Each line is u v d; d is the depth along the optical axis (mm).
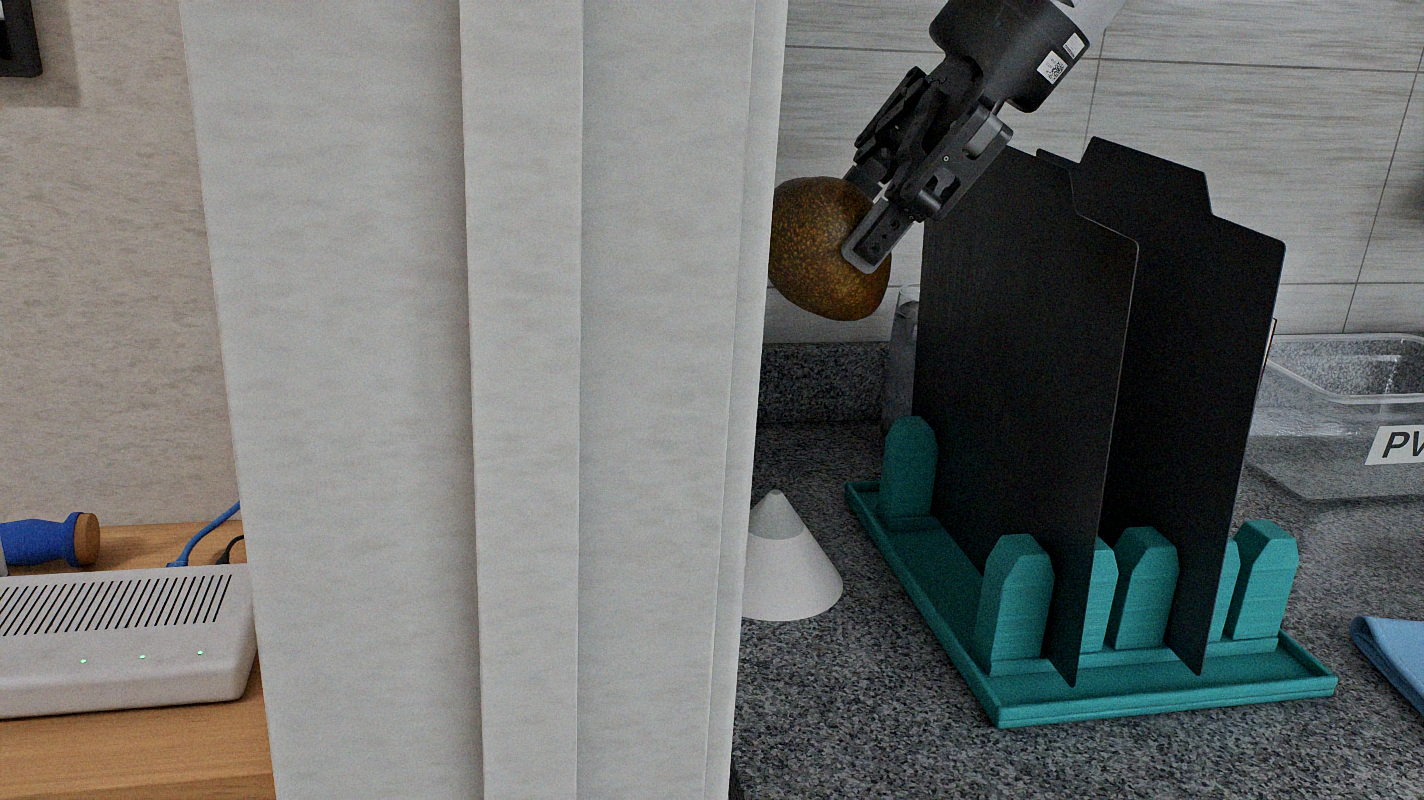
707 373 307
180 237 830
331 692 321
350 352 284
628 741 350
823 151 908
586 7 264
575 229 271
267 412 285
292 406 286
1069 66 579
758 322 311
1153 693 617
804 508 828
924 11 881
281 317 277
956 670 650
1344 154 1011
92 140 792
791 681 631
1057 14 553
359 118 263
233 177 262
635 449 311
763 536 700
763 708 607
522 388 285
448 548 311
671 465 316
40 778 636
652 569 328
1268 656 671
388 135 265
